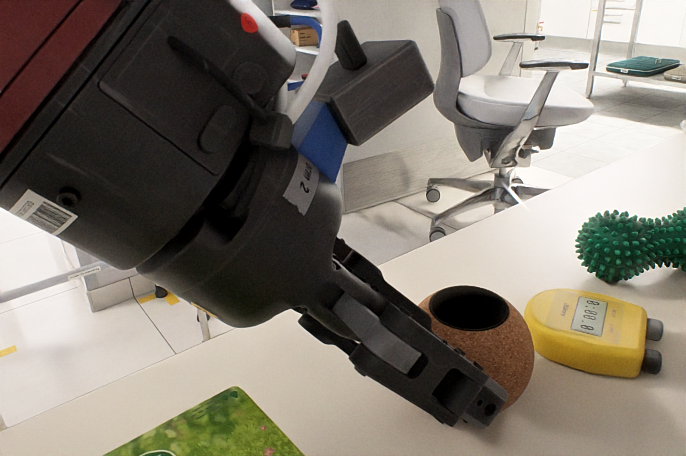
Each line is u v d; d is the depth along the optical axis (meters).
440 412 0.205
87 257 1.766
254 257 0.189
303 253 0.197
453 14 1.843
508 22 2.493
